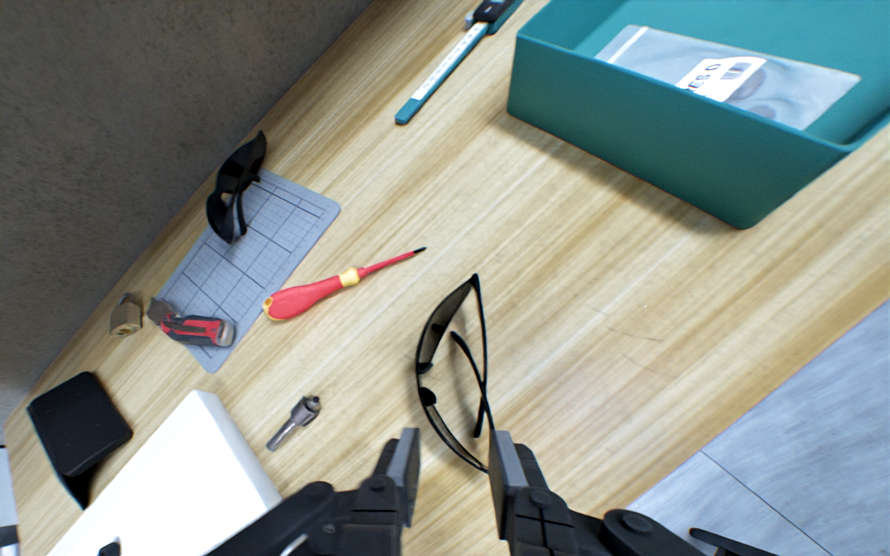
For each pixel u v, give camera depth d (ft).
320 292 0.905
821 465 2.312
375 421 0.810
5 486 2.258
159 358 1.181
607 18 0.794
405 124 0.990
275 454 0.898
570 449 0.639
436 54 1.009
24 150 0.946
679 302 0.620
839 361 2.393
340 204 1.013
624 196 0.701
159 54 0.974
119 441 1.093
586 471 0.620
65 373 1.422
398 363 0.821
